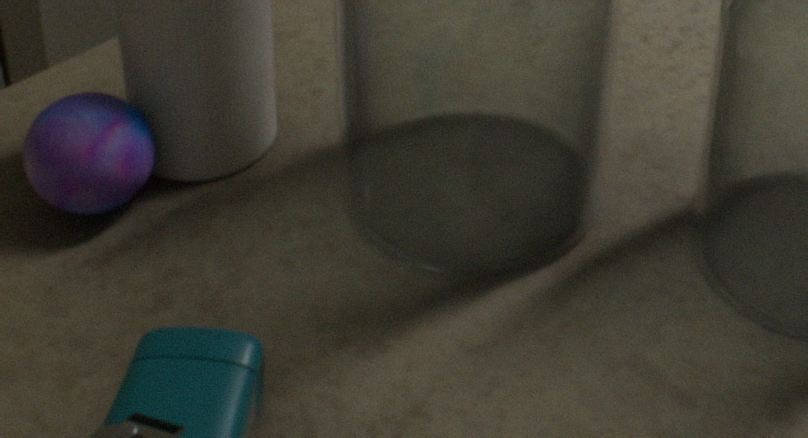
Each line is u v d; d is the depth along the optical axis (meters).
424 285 0.428
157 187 0.451
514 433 0.386
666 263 0.448
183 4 0.420
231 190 0.453
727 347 0.421
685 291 0.439
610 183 0.477
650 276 0.442
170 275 0.420
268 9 0.446
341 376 0.396
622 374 0.408
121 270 0.420
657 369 0.411
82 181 0.417
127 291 0.413
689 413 0.399
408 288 0.427
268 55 0.452
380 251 0.438
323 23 0.535
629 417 0.395
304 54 0.517
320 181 0.462
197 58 0.430
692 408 0.401
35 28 0.589
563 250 0.448
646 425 0.394
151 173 0.456
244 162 0.459
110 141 0.420
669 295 0.437
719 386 0.408
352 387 0.393
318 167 0.467
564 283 0.436
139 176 0.430
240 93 0.445
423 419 0.387
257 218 0.444
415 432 0.383
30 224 0.431
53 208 0.438
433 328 0.415
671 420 0.396
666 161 0.490
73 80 0.490
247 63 0.442
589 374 0.407
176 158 0.448
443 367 0.403
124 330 0.401
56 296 0.408
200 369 0.353
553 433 0.388
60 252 0.423
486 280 0.433
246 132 0.454
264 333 0.406
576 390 0.401
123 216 0.438
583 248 0.449
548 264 0.442
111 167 0.420
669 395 0.404
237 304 0.414
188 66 0.431
